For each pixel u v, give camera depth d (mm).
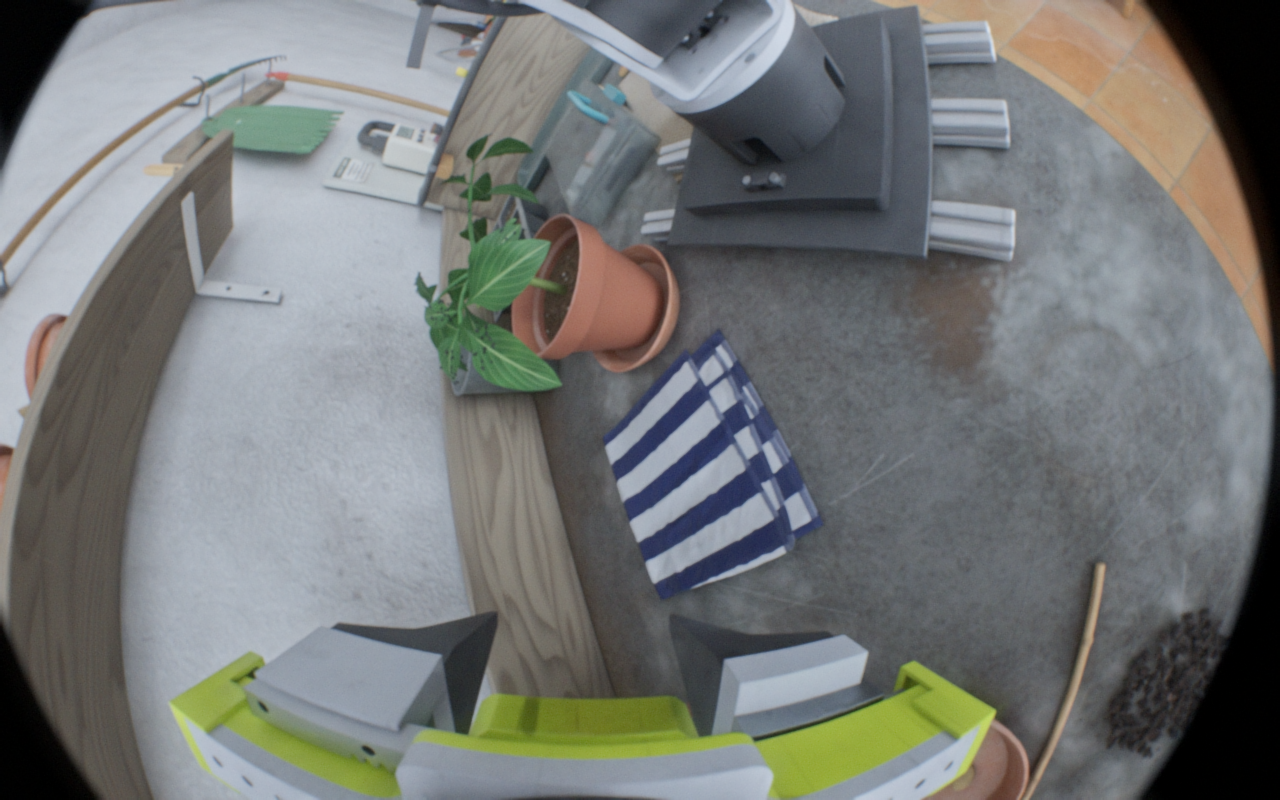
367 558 297
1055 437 95
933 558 138
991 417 123
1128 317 61
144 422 179
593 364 389
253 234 372
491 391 410
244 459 259
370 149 611
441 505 377
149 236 146
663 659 277
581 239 232
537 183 563
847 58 136
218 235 295
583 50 443
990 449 122
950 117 112
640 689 293
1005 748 67
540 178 557
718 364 261
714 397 261
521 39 400
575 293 230
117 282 114
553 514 413
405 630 85
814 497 199
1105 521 67
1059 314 93
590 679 318
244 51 536
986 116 95
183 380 236
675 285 289
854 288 186
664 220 290
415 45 63
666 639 277
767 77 123
